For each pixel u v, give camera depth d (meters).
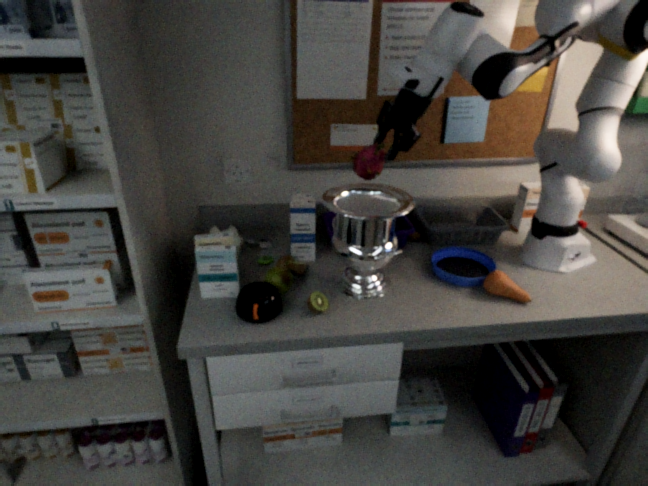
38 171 1.004
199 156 1.421
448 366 2.002
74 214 1.166
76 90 1.080
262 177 1.479
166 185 1.452
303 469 1.540
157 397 1.402
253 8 1.246
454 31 0.879
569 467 1.557
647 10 0.969
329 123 1.412
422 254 1.407
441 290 1.232
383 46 1.323
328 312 1.139
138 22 1.228
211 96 1.341
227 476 1.514
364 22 1.287
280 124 1.405
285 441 1.577
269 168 1.468
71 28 0.935
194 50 1.277
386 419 1.715
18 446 1.593
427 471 1.538
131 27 1.159
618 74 1.100
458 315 1.134
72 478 1.566
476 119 1.464
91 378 1.469
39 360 1.427
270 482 1.497
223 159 1.425
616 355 1.482
